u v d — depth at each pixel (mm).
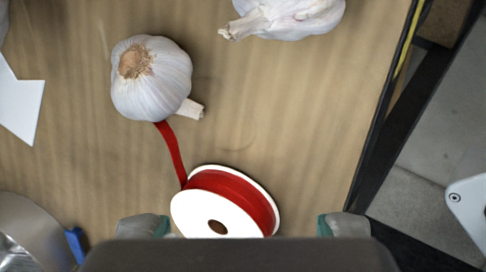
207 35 441
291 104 448
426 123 1553
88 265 66
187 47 457
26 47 538
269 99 454
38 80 560
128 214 638
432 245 1813
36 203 709
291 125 461
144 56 429
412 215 1772
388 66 393
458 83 1444
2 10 439
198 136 514
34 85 566
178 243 71
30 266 702
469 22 1190
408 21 368
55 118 587
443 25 1114
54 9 493
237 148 503
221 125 494
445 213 1713
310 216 516
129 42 441
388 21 373
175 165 518
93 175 620
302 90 435
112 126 556
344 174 469
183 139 525
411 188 1710
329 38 399
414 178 1683
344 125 439
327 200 495
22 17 516
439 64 1113
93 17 480
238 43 434
